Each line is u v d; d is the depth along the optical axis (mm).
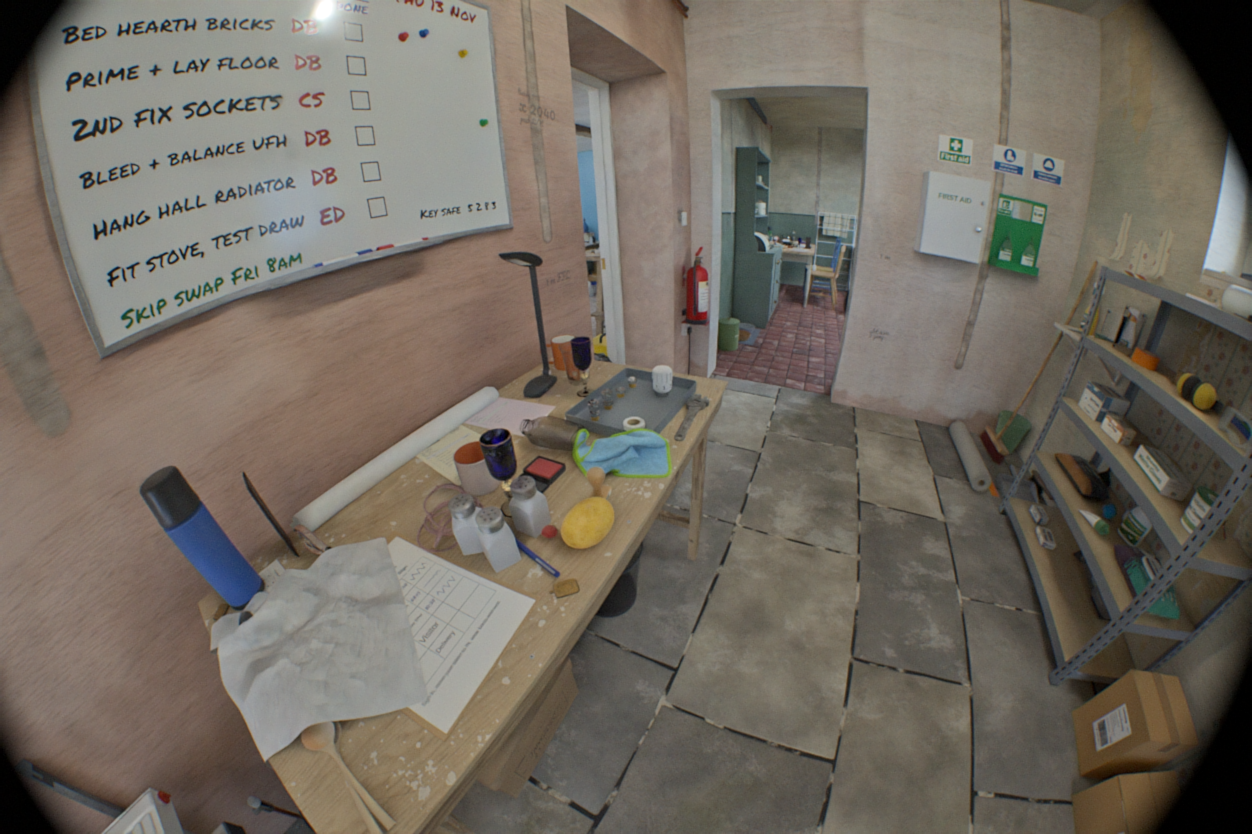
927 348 1960
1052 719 588
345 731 322
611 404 938
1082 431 873
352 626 432
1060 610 809
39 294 198
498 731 349
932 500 1560
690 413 891
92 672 264
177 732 384
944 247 1551
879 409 2311
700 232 2379
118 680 304
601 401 989
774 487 1799
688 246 2407
